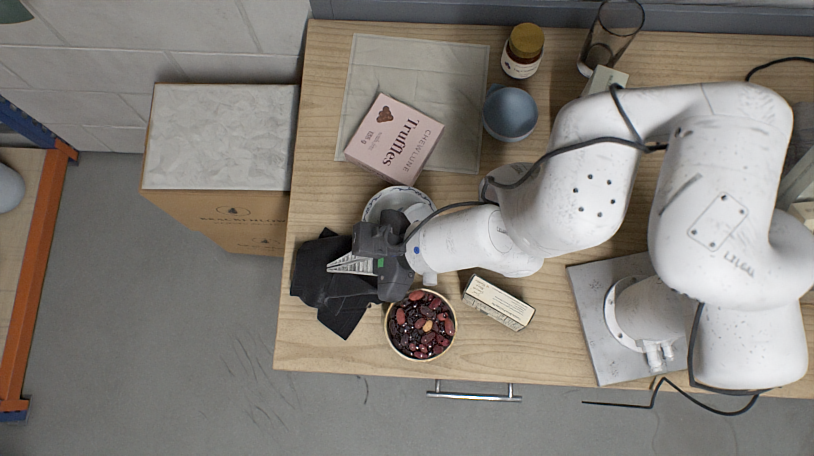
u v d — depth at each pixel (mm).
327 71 1124
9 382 1759
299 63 1419
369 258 886
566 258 1026
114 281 1951
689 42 1124
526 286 1015
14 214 1889
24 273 1840
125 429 1834
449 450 1801
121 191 2028
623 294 958
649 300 833
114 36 1348
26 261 1849
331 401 1843
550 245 580
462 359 987
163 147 1330
